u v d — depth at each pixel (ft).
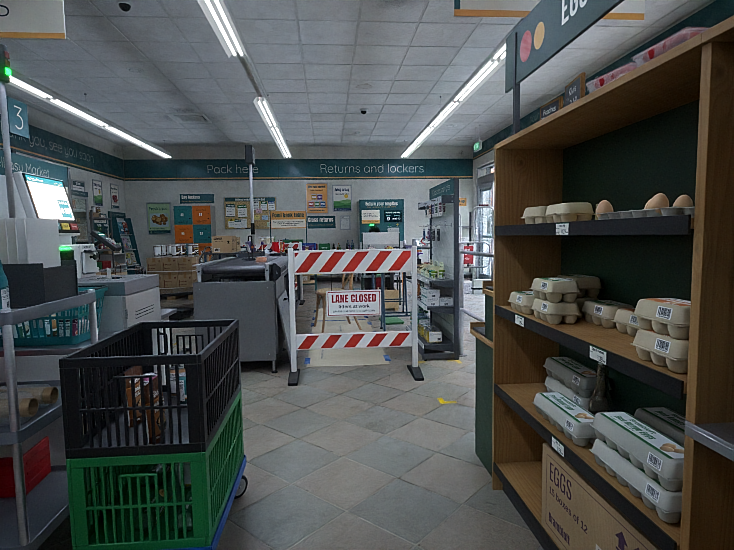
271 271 12.934
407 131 32.259
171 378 6.166
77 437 4.528
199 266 12.233
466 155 38.189
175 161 36.385
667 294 4.464
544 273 6.487
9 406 4.617
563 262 6.422
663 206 3.493
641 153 4.787
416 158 37.888
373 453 7.889
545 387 6.407
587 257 5.826
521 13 8.770
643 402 4.842
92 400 5.012
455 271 13.455
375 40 17.106
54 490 5.921
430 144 37.044
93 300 6.175
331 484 6.924
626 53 18.653
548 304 5.114
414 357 12.301
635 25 16.193
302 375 12.377
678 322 3.227
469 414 9.528
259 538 5.710
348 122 29.425
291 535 5.758
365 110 26.217
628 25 16.185
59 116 26.934
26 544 4.755
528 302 5.699
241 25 15.727
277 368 13.068
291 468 7.423
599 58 19.273
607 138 5.358
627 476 3.764
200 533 4.704
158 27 15.783
